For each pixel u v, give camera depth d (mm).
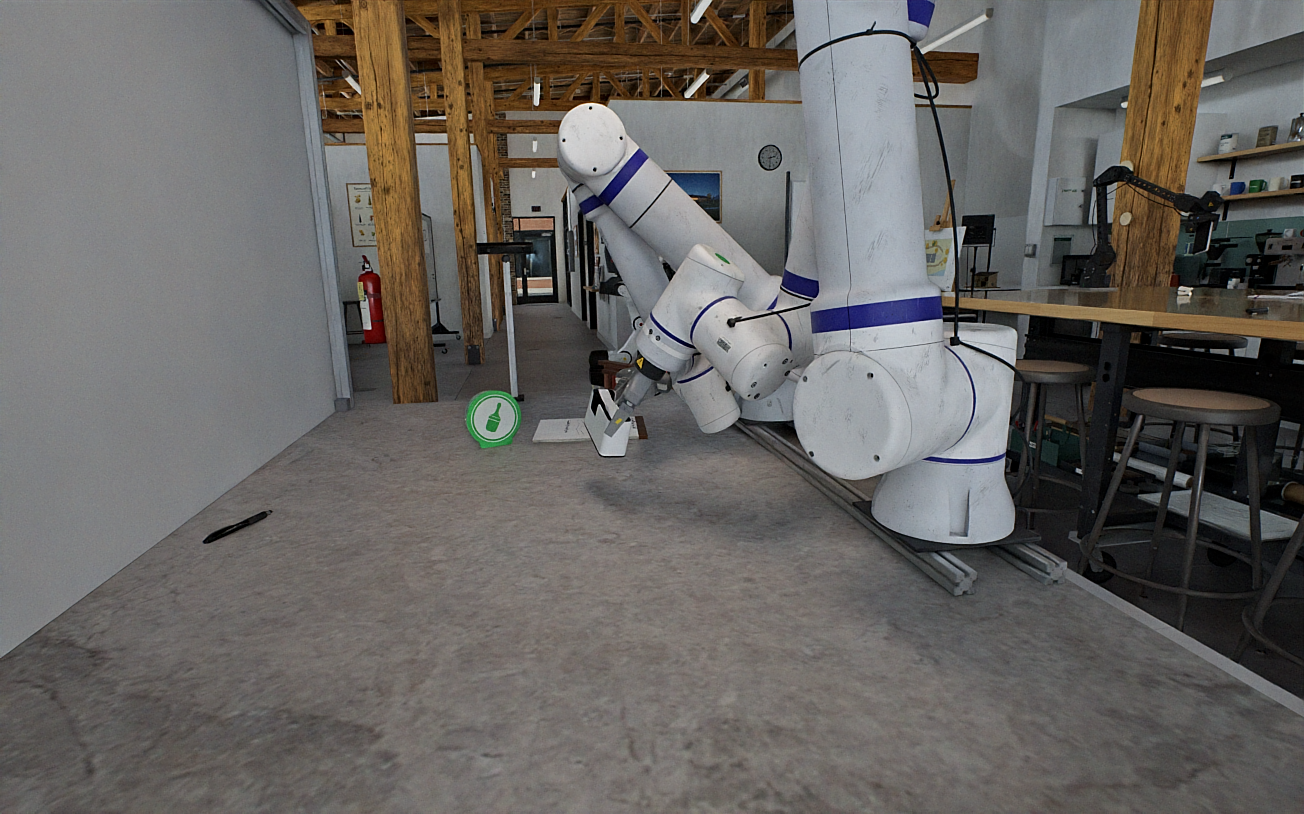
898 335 766
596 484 1308
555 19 11340
